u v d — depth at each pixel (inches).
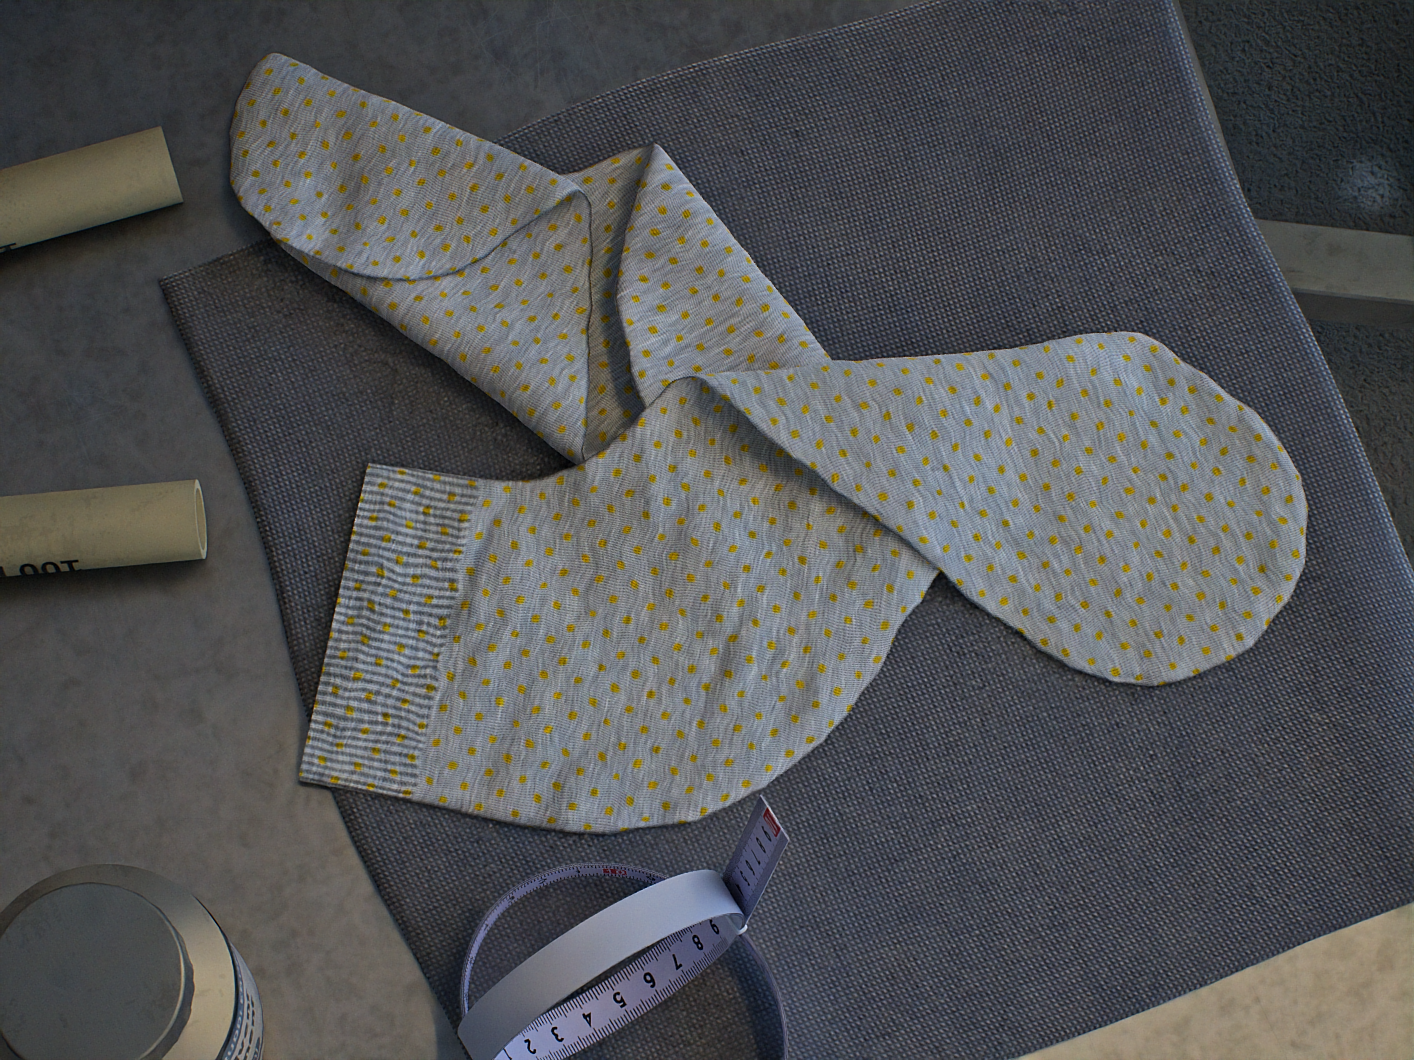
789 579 40.23
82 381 41.15
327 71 42.14
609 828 39.65
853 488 40.18
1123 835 39.68
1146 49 42.11
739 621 40.14
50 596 40.48
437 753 39.85
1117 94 41.97
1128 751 39.93
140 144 40.99
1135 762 39.90
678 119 41.90
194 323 41.19
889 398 40.23
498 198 41.27
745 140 41.84
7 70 42.16
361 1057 39.10
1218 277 41.36
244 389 40.99
